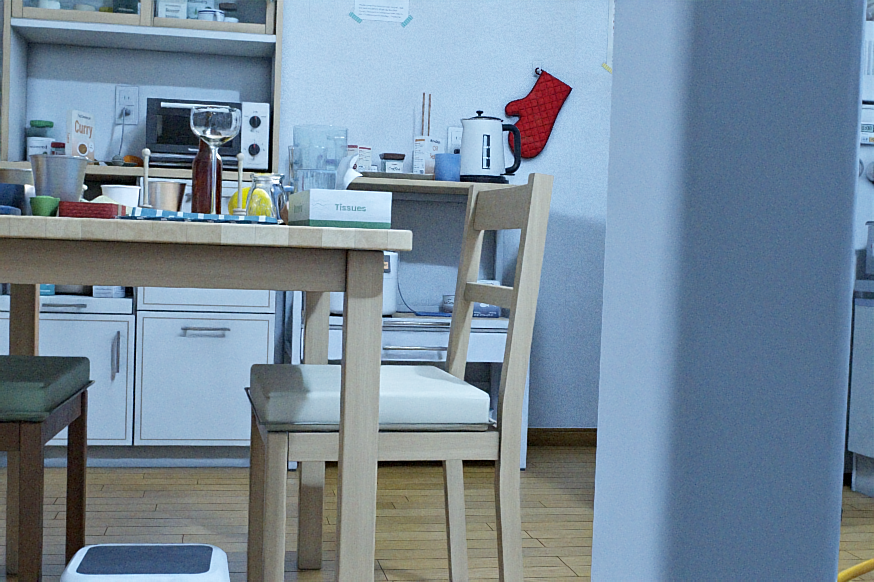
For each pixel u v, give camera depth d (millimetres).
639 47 110
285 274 1513
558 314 3879
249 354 3271
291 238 1463
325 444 1703
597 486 119
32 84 3502
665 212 103
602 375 118
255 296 3266
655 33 106
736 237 102
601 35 3859
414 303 3782
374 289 1522
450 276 3801
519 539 1772
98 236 1417
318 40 3679
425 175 3370
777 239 103
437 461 3540
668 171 103
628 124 112
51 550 2381
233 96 3619
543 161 3842
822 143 104
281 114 3668
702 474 103
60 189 1575
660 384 103
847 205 105
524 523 2771
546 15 3819
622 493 111
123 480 3096
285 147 3676
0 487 2953
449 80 3767
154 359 3221
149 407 3225
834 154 104
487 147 3499
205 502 2872
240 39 3328
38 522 1695
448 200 3760
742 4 101
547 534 2670
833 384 105
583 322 3897
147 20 3281
